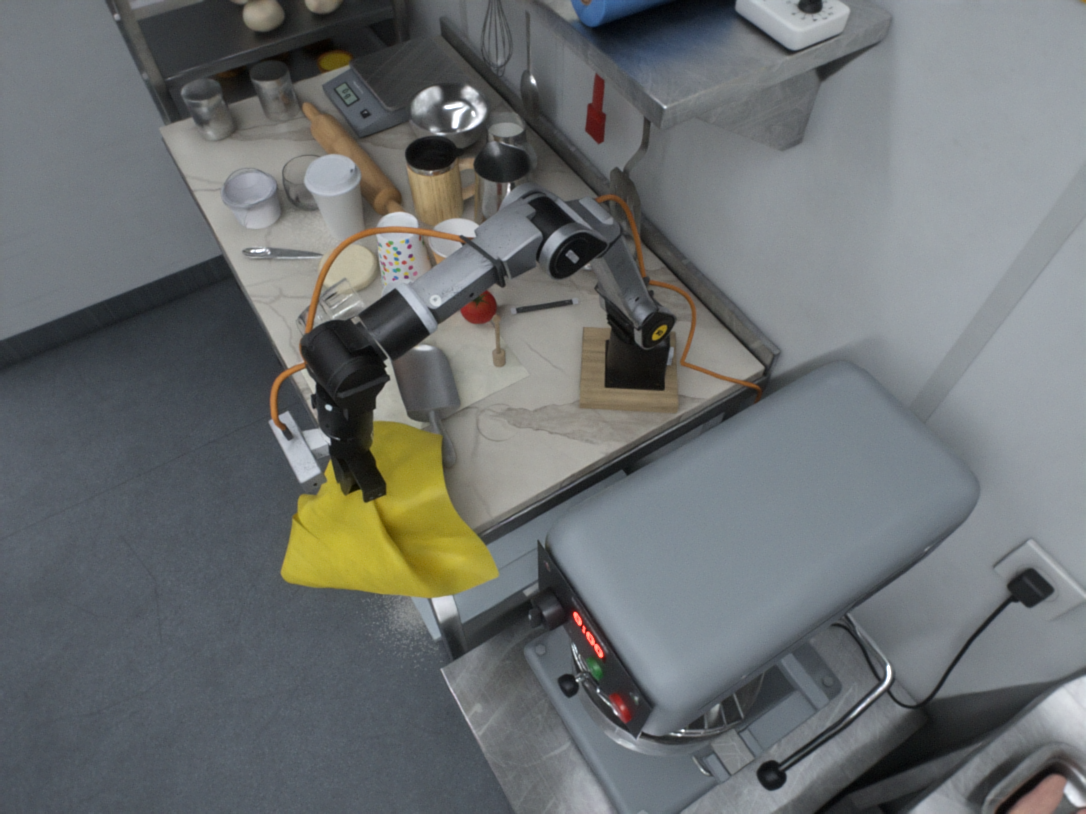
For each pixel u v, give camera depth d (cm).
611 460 111.3
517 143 132.7
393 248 117.9
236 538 201.8
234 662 183.9
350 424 78.4
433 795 167.9
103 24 181.7
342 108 150.1
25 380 230.5
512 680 128.0
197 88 142.7
